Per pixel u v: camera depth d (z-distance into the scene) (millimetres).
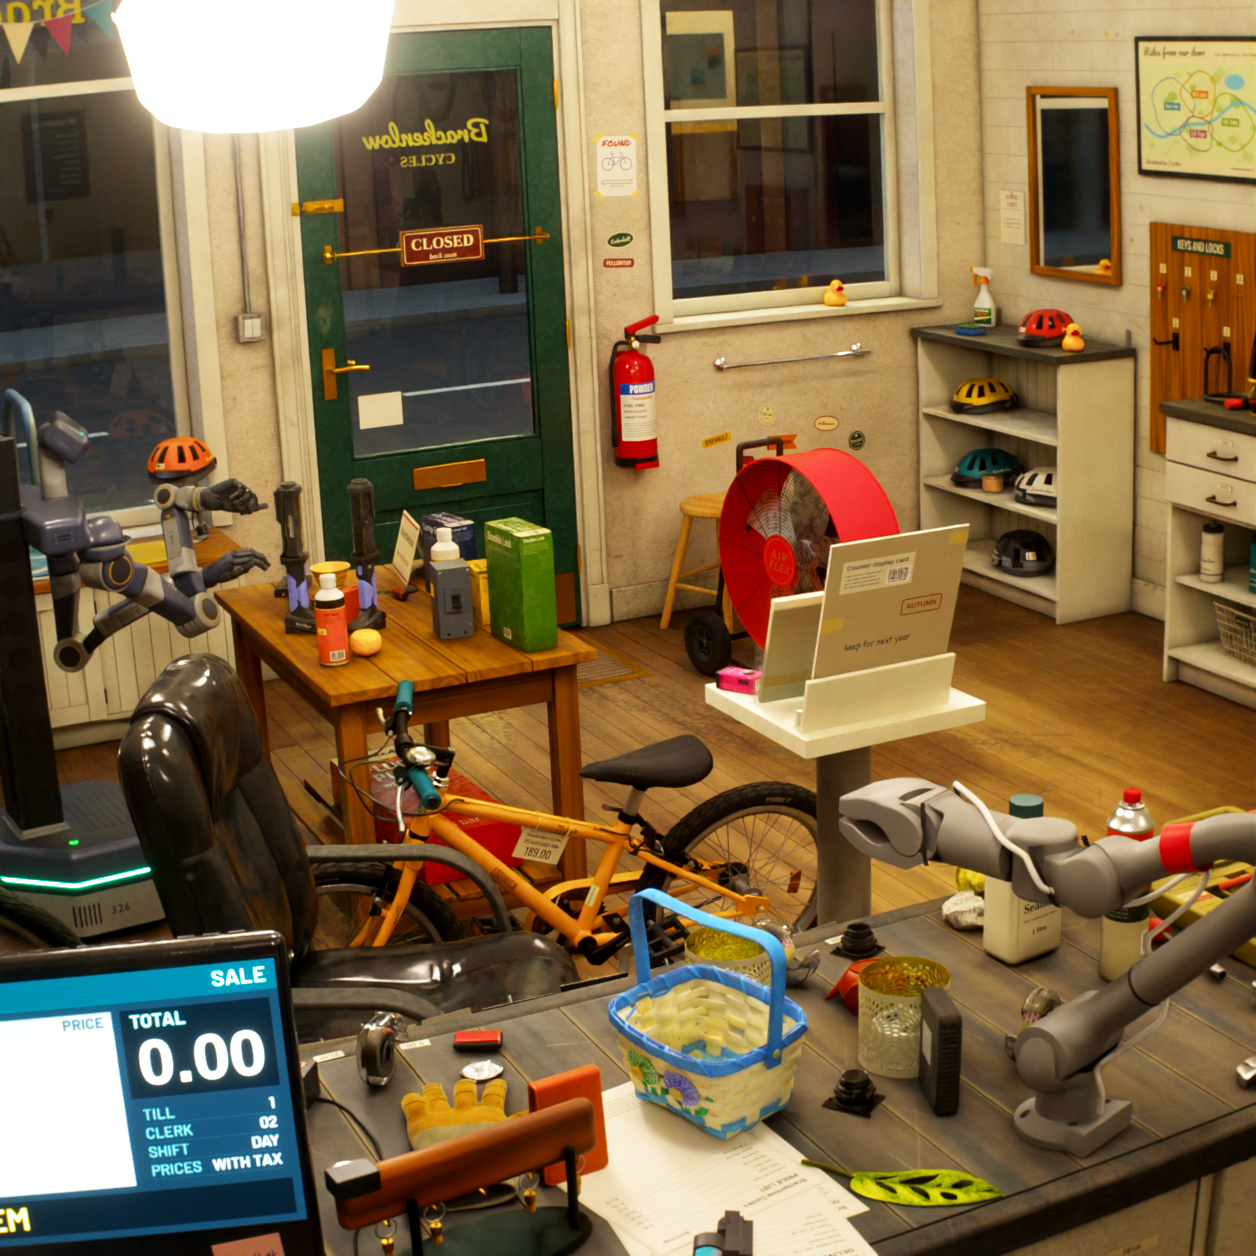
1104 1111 1942
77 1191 1666
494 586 4367
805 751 2523
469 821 4441
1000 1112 2011
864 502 5954
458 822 4439
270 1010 1686
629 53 6666
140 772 2758
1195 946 1780
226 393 6369
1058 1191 1851
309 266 6384
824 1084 2097
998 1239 1815
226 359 6342
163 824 2767
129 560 4455
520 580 4244
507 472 6842
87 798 4881
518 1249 1792
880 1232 1809
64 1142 1662
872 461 7443
